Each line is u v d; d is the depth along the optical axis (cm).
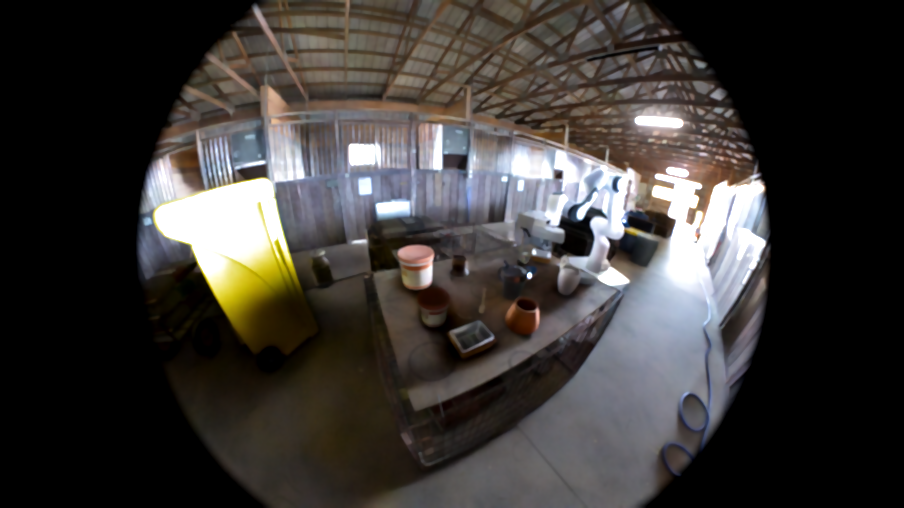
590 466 59.8
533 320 60.6
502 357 53.5
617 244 242.6
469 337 57.5
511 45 324.1
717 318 137.2
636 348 129.3
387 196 328.6
